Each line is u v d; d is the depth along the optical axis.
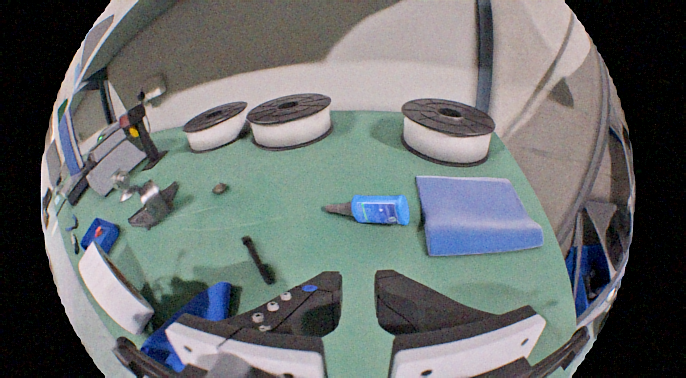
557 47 0.329
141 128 0.473
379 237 0.286
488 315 0.058
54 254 1.059
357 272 0.250
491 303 0.192
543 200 0.682
